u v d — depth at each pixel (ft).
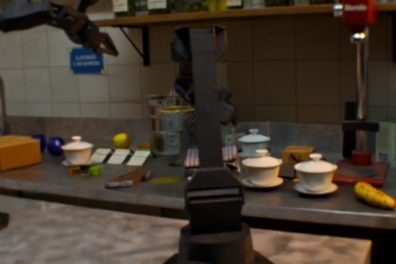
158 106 5.548
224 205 2.842
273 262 3.072
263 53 5.722
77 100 6.881
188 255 2.783
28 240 3.555
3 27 3.614
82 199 4.525
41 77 7.082
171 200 4.086
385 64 5.197
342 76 5.402
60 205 4.380
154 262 3.143
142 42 6.307
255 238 3.479
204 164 2.889
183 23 5.896
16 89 7.315
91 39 3.757
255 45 5.745
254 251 3.182
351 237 5.605
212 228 2.854
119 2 5.582
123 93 6.560
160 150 5.635
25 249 3.386
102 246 3.427
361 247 3.216
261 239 3.456
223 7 5.546
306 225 5.802
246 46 5.790
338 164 4.671
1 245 3.459
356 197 3.844
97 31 3.743
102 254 3.288
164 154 5.643
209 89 2.962
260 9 4.820
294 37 5.549
